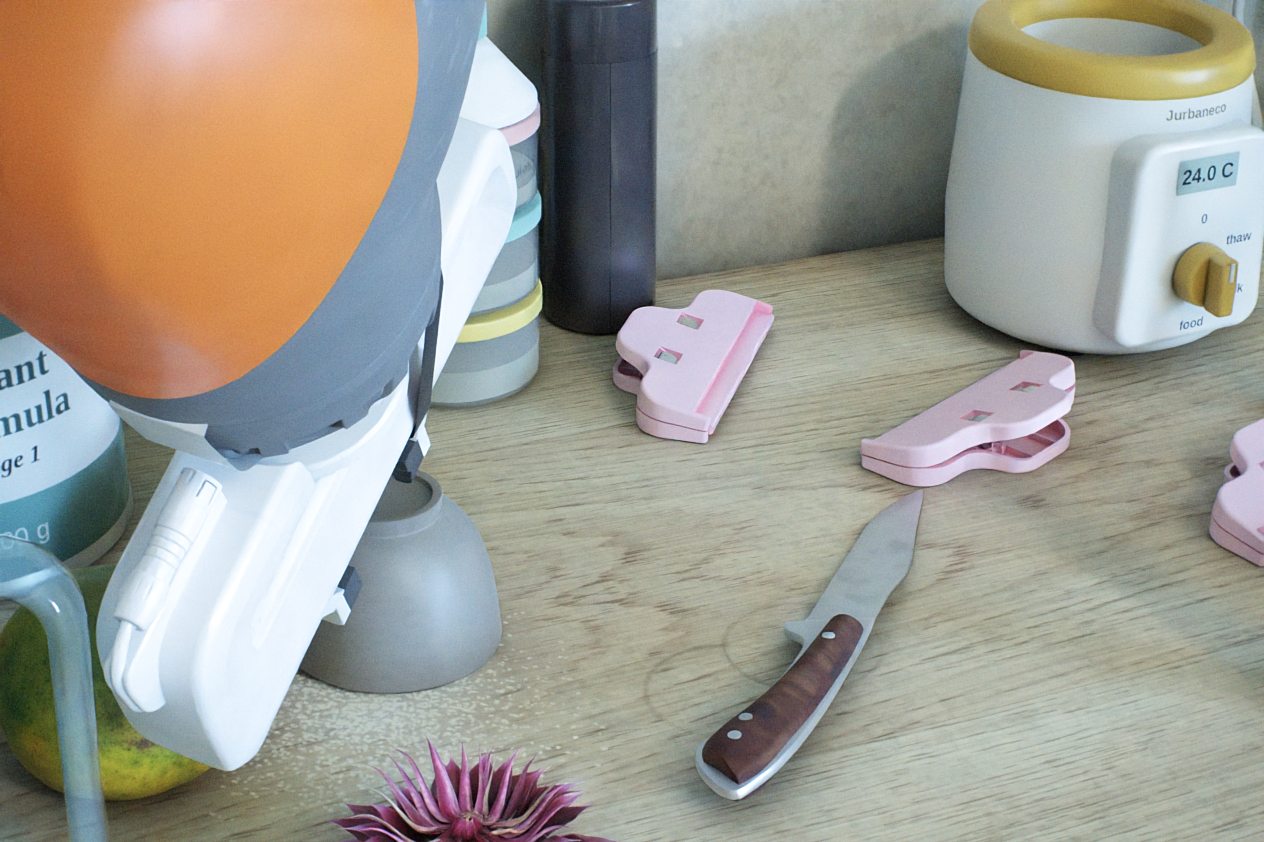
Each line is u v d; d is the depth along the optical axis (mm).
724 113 1026
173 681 582
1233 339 984
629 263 969
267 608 612
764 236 1063
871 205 1078
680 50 1003
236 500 590
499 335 907
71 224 411
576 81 928
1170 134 906
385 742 715
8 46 389
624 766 704
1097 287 934
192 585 580
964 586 800
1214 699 737
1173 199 909
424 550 730
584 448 891
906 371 953
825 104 1044
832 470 876
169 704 593
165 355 474
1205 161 907
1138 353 971
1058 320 947
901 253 1065
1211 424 912
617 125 937
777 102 1034
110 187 405
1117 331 928
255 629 608
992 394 899
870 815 682
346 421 553
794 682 711
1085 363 961
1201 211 919
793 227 1067
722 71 1016
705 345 939
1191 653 762
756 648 765
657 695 739
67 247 418
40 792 687
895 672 752
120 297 436
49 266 427
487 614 750
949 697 739
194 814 679
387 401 609
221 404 516
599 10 912
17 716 658
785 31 1019
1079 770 702
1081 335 947
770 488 863
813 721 703
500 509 847
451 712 730
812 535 832
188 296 445
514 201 689
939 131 1074
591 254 963
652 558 817
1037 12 981
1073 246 928
